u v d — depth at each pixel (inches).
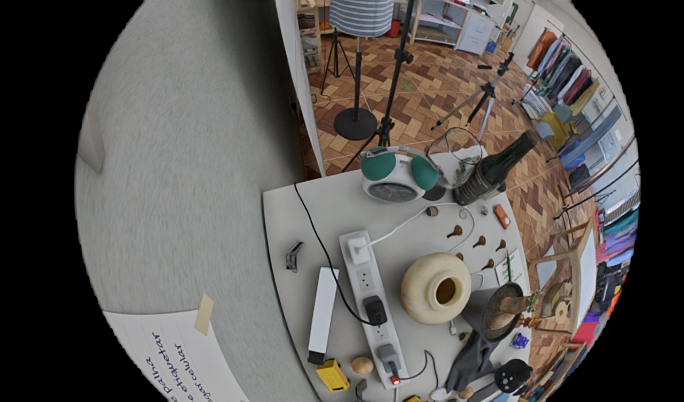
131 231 2.10
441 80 67.34
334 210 14.16
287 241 13.10
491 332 7.36
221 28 7.30
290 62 11.83
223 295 6.07
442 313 8.60
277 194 14.46
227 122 10.22
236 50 10.84
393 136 53.27
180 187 5.19
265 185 16.64
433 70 70.28
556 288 30.40
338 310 11.35
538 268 37.35
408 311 9.26
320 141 51.73
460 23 67.41
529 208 46.07
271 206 14.06
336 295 11.78
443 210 14.42
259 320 8.08
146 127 3.01
